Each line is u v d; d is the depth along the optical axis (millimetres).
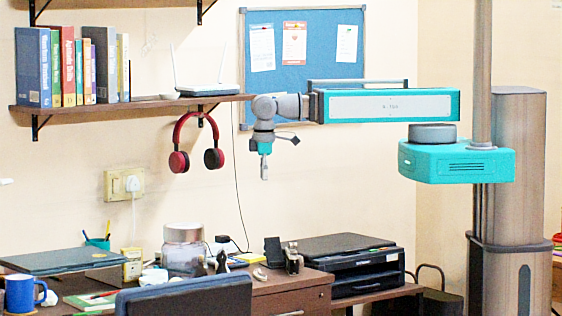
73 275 4426
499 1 4981
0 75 4279
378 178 5274
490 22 3883
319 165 5091
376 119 4019
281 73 4924
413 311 5095
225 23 4773
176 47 4662
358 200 5224
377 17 5190
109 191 4526
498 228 4047
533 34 4870
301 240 4934
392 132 5294
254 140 4005
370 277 4768
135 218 4631
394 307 5171
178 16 4654
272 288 4287
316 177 5088
